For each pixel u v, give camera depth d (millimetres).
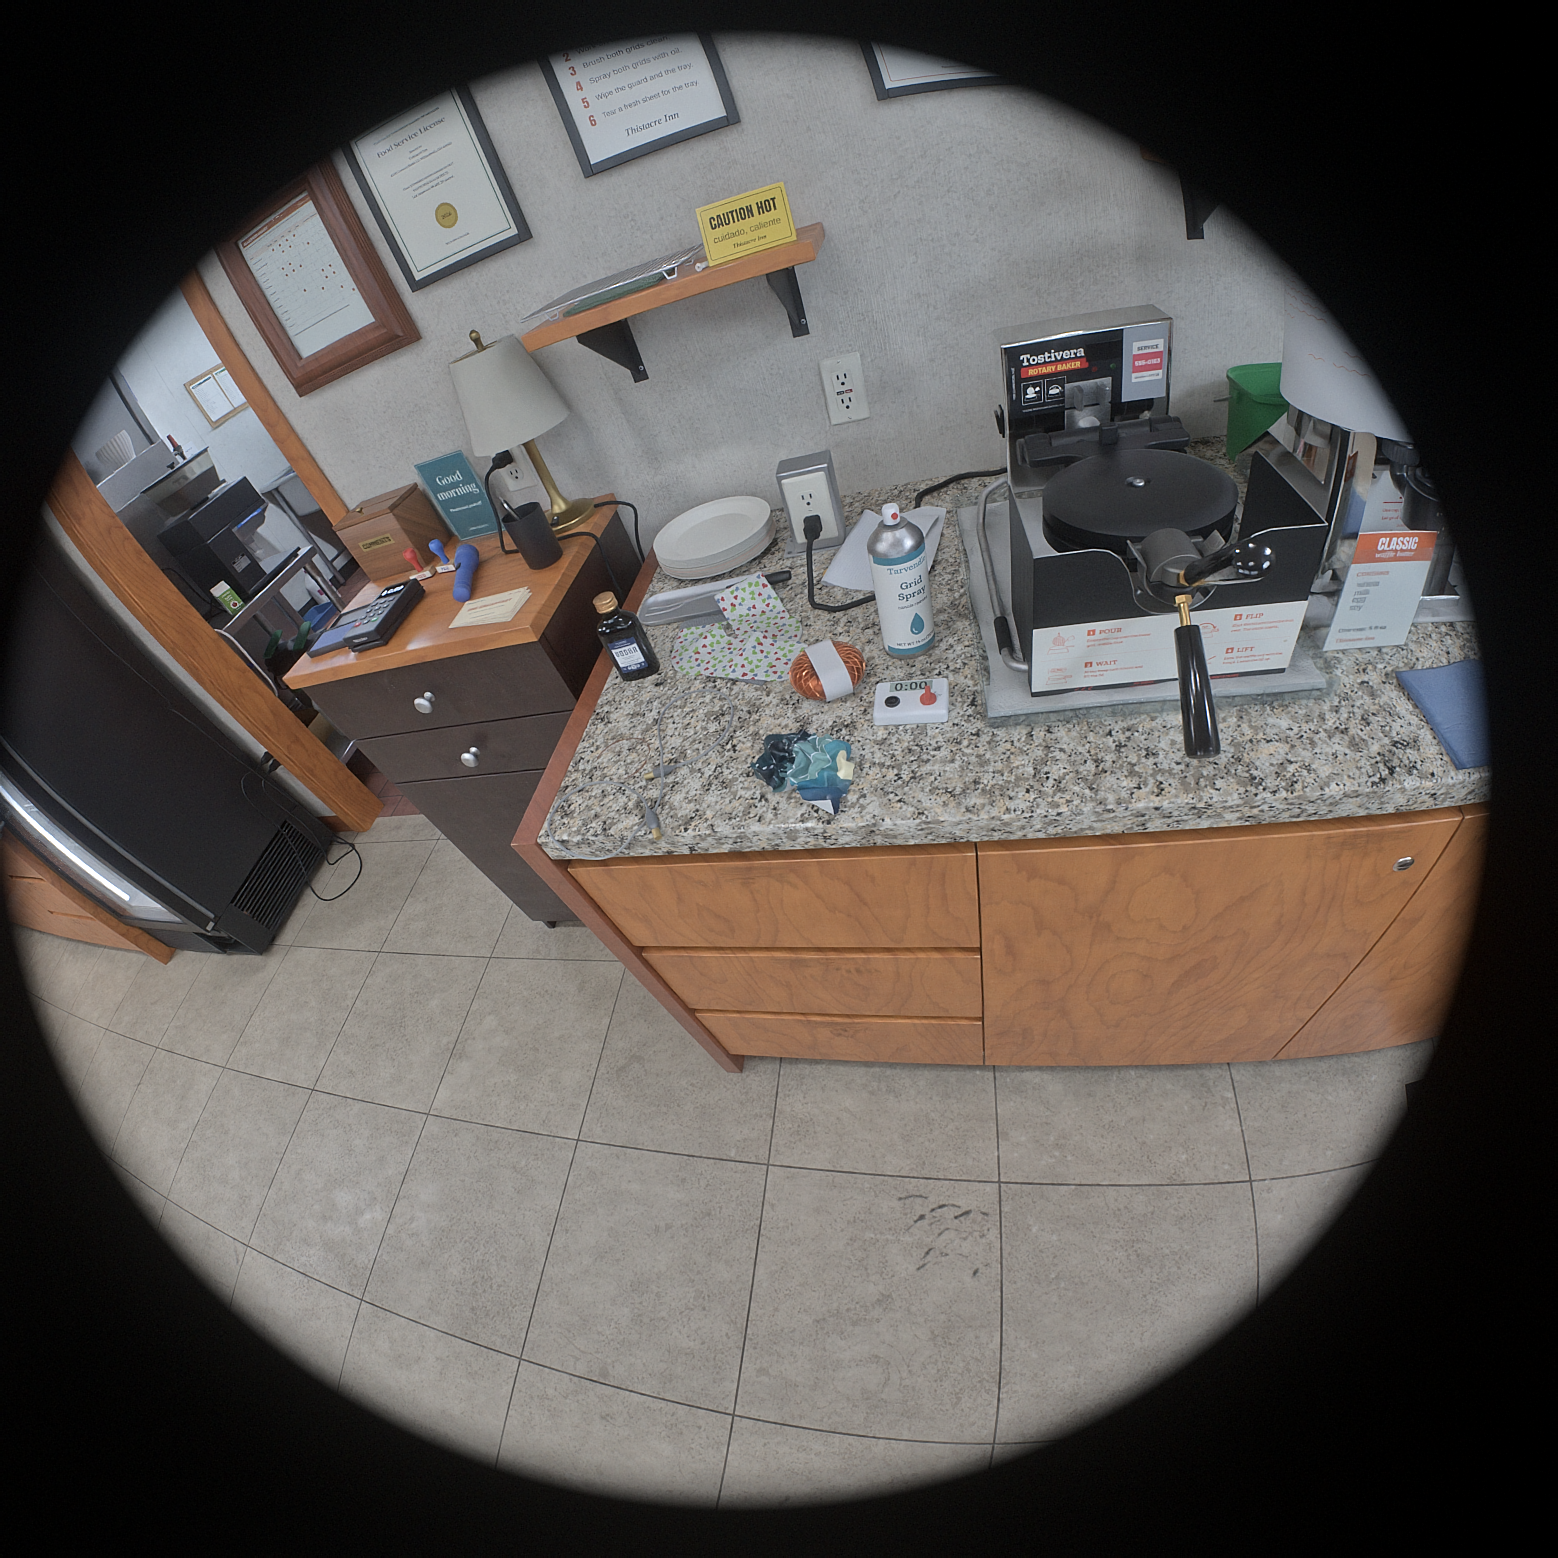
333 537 4691
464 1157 1472
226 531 2058
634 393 1121
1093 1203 1071
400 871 2256
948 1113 1257
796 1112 1346
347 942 2090
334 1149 1573
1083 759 651
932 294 932
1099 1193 1078
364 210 913
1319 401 604
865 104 748
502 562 1189
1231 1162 1034
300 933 2191
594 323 848
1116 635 639
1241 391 833
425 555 1307
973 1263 1066
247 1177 1572
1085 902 740
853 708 802
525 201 899
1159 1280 950
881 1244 1132
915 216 854
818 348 1022
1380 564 553
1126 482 662
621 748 884
